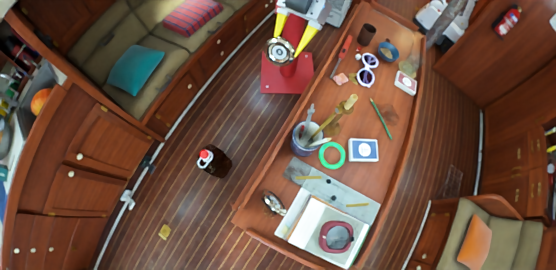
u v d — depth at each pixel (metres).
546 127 0.504
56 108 0.484
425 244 0.972
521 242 0.410
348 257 0.436
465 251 0.614
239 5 1.309
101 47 0.925
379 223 0.469
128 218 1.147
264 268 1.071
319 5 0.377
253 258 1.094
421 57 0.689
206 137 1.357
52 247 0.548
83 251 0.815
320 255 0.441
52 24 0.533
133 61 0.925
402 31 0.760
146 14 1.084
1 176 0.295
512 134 0.885
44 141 0.473
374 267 1.047
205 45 1.212
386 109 0.615
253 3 1.399
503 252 0.497
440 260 0.726
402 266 1.029
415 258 0.972
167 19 1.132
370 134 0.585
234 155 1.316
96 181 0.840
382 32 0.746
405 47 0.722
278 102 1.446
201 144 1.340
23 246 0.343
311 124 0.509
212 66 1.430
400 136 0.583
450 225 0.835
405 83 0.632
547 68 0.460
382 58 0.674
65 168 0.607
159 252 1.080
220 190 1.238
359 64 0.676
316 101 0.621
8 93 0.415
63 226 0.634
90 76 0.932
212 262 1.077
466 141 1.341
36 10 0.393
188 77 1.242
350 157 0.548
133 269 1.015
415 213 1.159
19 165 0.351
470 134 1.365
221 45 1.380
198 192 1.231
